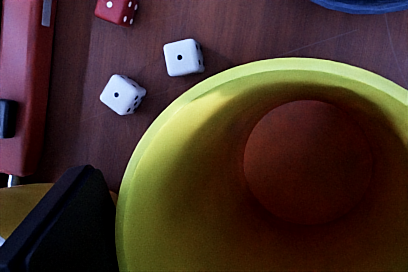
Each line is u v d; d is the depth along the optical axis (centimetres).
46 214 8.6
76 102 24.5
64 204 9.1
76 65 24.2
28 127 23.5
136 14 23.0
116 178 24.3
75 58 24.2
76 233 9.1
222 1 21.8
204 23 22.2
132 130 23.8
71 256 8.8
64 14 24.1
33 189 17.9
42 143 24.8
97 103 24.1
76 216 9.2
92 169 10.5
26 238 7.9
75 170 10.4
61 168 25.1
